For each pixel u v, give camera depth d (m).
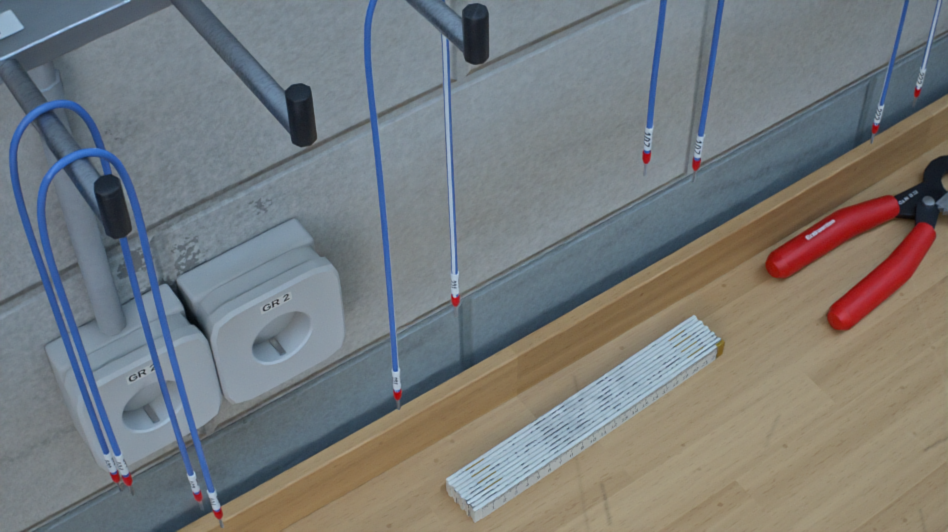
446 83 0.513
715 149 1.101
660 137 1.045
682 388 1.100
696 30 0.985
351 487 1.041
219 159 0.797
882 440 1.066
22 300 0.773
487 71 0.884
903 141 1.214
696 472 1.052
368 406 1.045
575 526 1.025
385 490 1.045
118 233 0.402
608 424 1.065
